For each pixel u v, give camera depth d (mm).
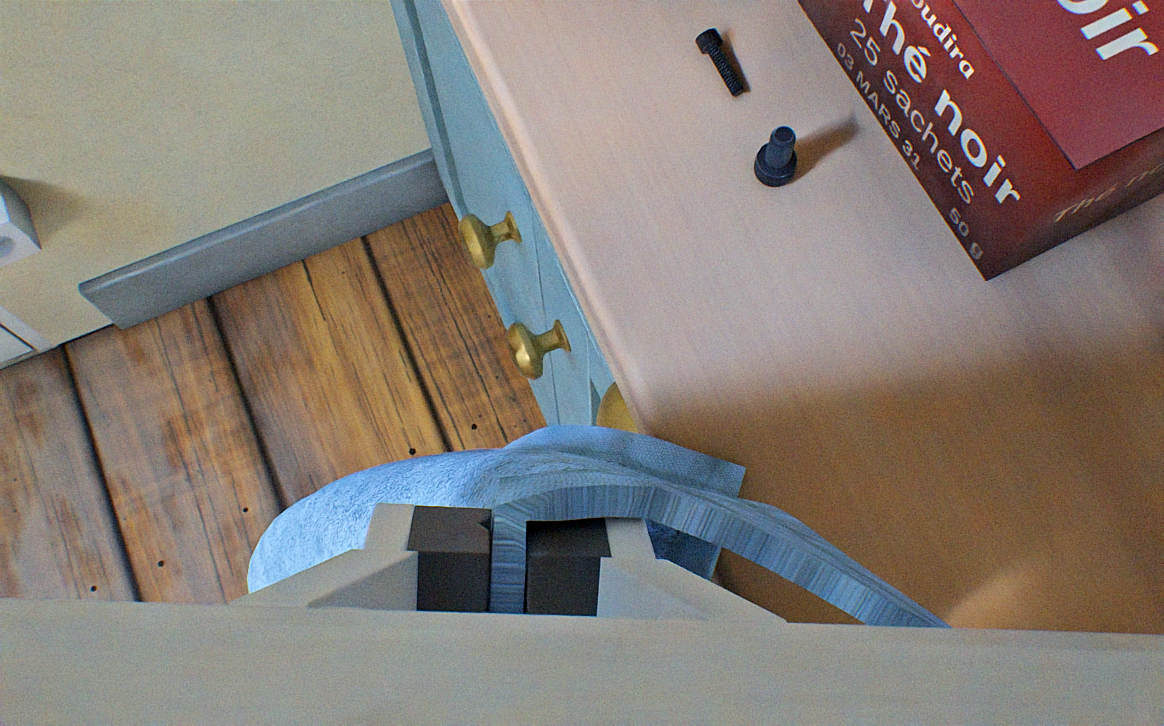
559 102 398
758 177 384
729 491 351
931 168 373
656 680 95
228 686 91
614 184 388
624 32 406
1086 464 355
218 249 1225
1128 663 102
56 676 91
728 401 365
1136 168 332
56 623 98
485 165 828
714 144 392
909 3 340
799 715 91
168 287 1255
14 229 996
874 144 389
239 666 94
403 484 233
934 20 332
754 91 397
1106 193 342
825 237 380
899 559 348
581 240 383
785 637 103
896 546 349
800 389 365
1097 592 343
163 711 87
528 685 93
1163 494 351
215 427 1266
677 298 376
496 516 143
